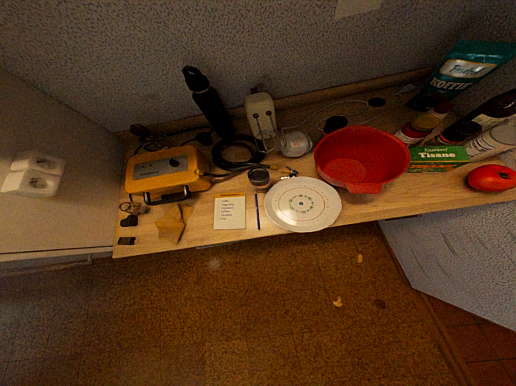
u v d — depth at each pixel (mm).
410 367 974
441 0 412
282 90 603
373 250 1219
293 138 512
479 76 445
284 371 1042
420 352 991
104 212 561
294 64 516
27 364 1252
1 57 399
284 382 1024
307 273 1222
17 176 369
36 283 1480
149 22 376
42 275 1500
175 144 684
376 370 989
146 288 1337
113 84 498
